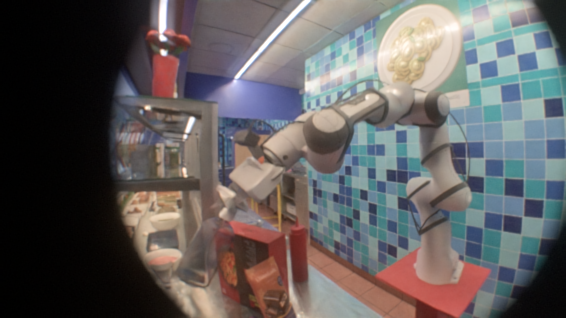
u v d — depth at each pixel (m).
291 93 4.031
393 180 1.687
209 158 0.669
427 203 0.748
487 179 1.162
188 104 0.630
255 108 3.562
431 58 1.430
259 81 3.595
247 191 0.374
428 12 1.431
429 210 0.756
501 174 1.104
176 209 1.337
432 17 1.409
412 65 1.549
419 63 1.504
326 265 2.187
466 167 1.259
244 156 4.955
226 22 1.779
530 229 0.970
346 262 2.132
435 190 0.710
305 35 2.127
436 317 0.685
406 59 1.588
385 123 0.584
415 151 1.536
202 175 0.652
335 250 2.276
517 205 1.033
